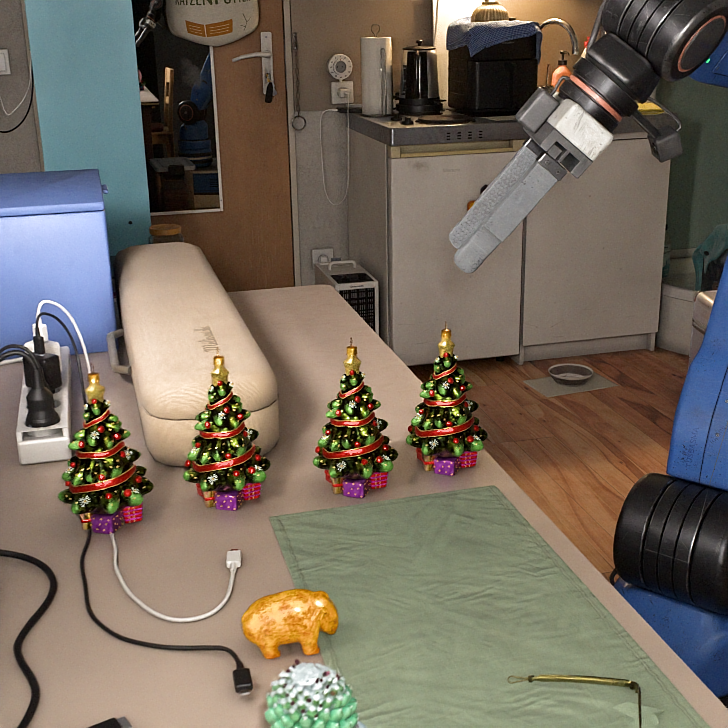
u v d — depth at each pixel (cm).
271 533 102.2
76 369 149.6
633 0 93.3
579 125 92.5
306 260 400.8
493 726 74.5
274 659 82.7
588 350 381.9
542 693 77.9
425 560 96.6
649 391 345.8
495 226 96.4
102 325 155.5
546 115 97.1
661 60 92.9
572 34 370.9
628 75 93.9
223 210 386.3
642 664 81.0
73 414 133.1
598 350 382.9
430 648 83.5
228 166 381.9
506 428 318.5
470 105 362.2
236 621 87.9
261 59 373.3
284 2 369.2
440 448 112.3
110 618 88.7
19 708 77.7
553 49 399.0
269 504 108.2
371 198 361.7
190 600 91.1
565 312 369.3
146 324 134.0
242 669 79.6
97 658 83.3
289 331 164.8
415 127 333.3
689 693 77.7
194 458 105.8
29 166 365.5
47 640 85.9
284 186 389.2
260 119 379.6
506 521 103.4
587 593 90.7
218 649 83.2
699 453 126.1
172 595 91.9
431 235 348.0
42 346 127.9
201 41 355.4
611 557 244.3
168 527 103.9
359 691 78.5
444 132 336.0
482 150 343.4
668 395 342.0
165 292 148.4
